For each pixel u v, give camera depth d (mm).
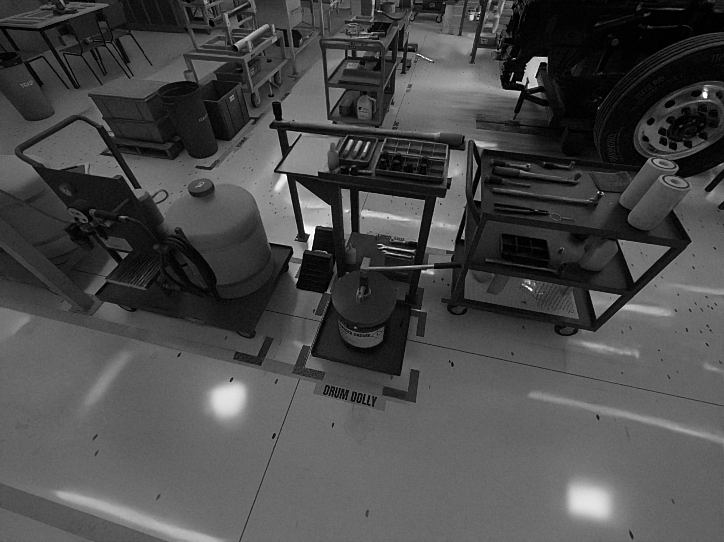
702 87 2263
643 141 2585
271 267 2047
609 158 2719
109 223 1486
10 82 3598
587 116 3073
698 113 2326
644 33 2637
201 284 1942
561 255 1748
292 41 4565
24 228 1986
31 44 5338
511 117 3901
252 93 3812
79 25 4064
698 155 2552
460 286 1816
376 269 1444
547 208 1481
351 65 3641
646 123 2490
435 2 6497
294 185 2198
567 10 2644
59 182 1580
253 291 1974
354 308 1573
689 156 2578
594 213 1456
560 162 1718
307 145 1760
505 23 5859
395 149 1682
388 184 1486
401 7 4113
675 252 1344
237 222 1639
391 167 1608
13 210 1898
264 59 4433
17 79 3620
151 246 1817
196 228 1587
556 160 1715
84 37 4165
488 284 2046
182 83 3105
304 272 2270
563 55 2829
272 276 2071
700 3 2376
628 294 1573
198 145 3241
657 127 2444
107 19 4393
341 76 3385
